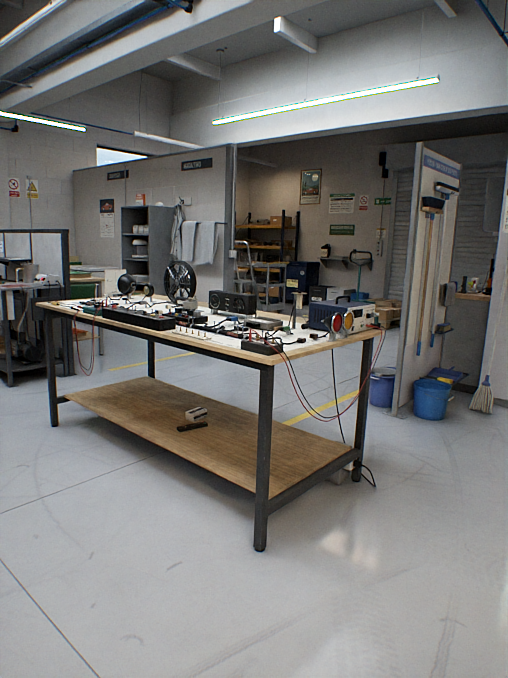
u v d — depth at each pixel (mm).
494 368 3883
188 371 4634
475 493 2462
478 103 5456
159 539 2008
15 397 3708
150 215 5943
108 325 2496
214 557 1905
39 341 4757
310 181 10016
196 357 5199
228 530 2092
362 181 9222
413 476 2639
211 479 2543
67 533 2018
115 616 1573
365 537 2067
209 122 8444
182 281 3022
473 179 7782
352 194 9403
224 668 1388
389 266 8980
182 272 3044
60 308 2795
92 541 1973
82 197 7756
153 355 3708
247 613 1612
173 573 1800
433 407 3480
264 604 1657
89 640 1467
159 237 6105
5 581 1706
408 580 1795
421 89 5878
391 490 2480
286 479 2135
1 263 4934
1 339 4997
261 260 10862
